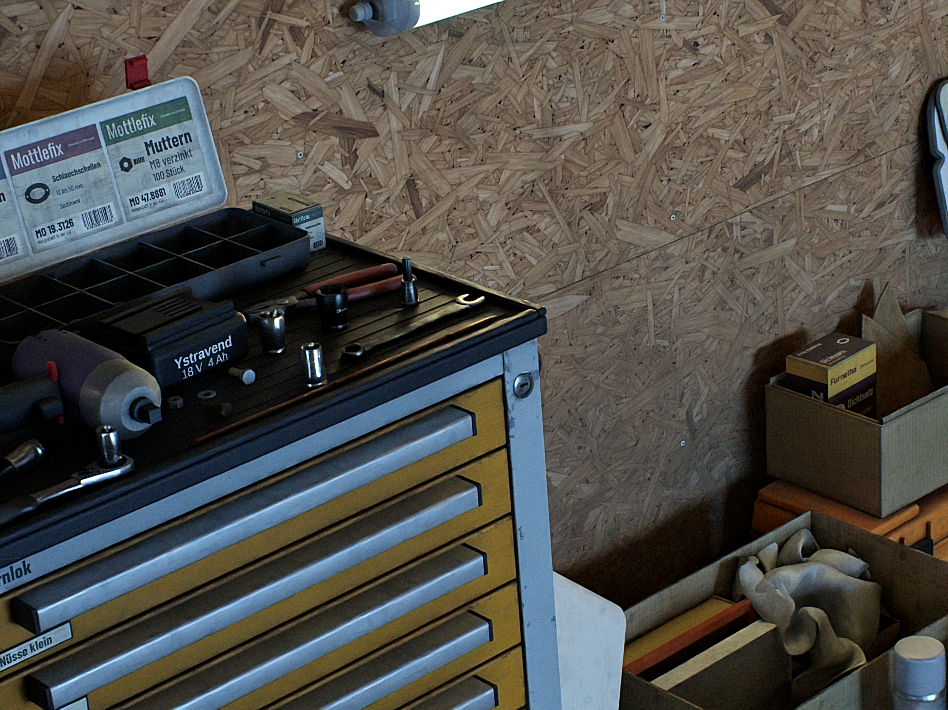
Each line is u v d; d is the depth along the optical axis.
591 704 2.850
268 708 2.109
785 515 3.379
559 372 3.152
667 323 3.277
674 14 3.127
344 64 2.763
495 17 2.908
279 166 2.736
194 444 1.996
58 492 1.906
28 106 2.485
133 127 2.384
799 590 3.184
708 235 3.289
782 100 3.323
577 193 3.087
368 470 2.072
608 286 3.175
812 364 3.345
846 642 3.140
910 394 3.571
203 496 1.992
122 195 2.377
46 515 1.875
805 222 3.429
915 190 3.593
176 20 2.585
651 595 3.121
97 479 1.924
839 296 3.530
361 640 2.166
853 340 3.411
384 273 2.318
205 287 2.271
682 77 3.169
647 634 3.124
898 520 3.307
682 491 3.394
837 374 3.347
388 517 2.126
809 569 3.169
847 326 3.563
